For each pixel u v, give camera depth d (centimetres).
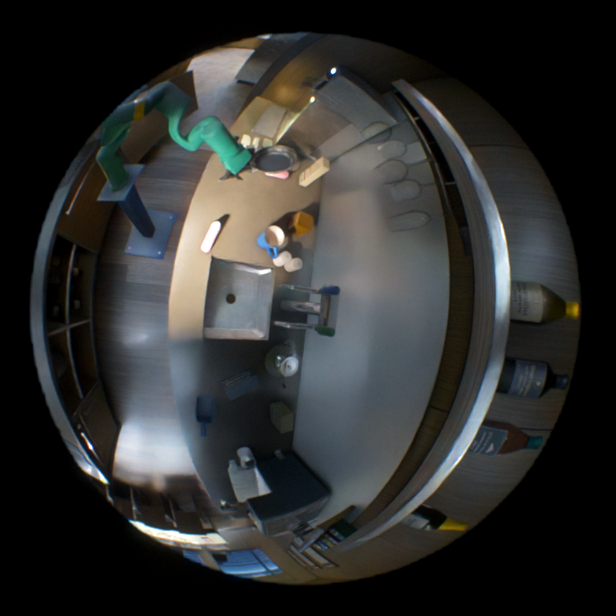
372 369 56.4
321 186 90.1
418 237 44.9
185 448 120.9
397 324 50.6
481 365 12.0
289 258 74.2
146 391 104.0
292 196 80.0
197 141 27.0
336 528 31.5
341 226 74.9
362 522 35.1
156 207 99.1
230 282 88.6
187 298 57.9
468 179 11.6
